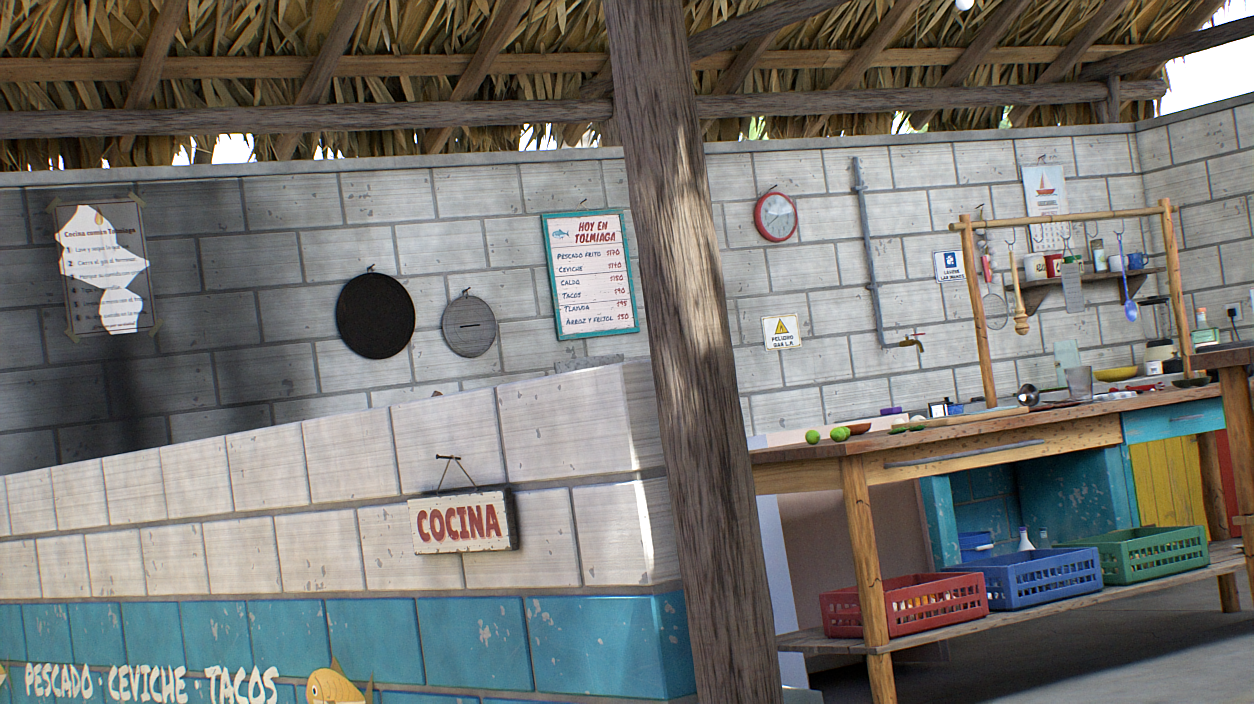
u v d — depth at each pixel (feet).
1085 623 25.286
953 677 22.244
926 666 23.377
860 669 23.870
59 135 23.882
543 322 26.573
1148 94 34.539
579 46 28.011
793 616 22.170
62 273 23.047
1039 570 20.341
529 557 11.436
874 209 30.013
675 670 10.499
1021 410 20.481
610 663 10.848
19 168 24.753
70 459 22.875
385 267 25.359
